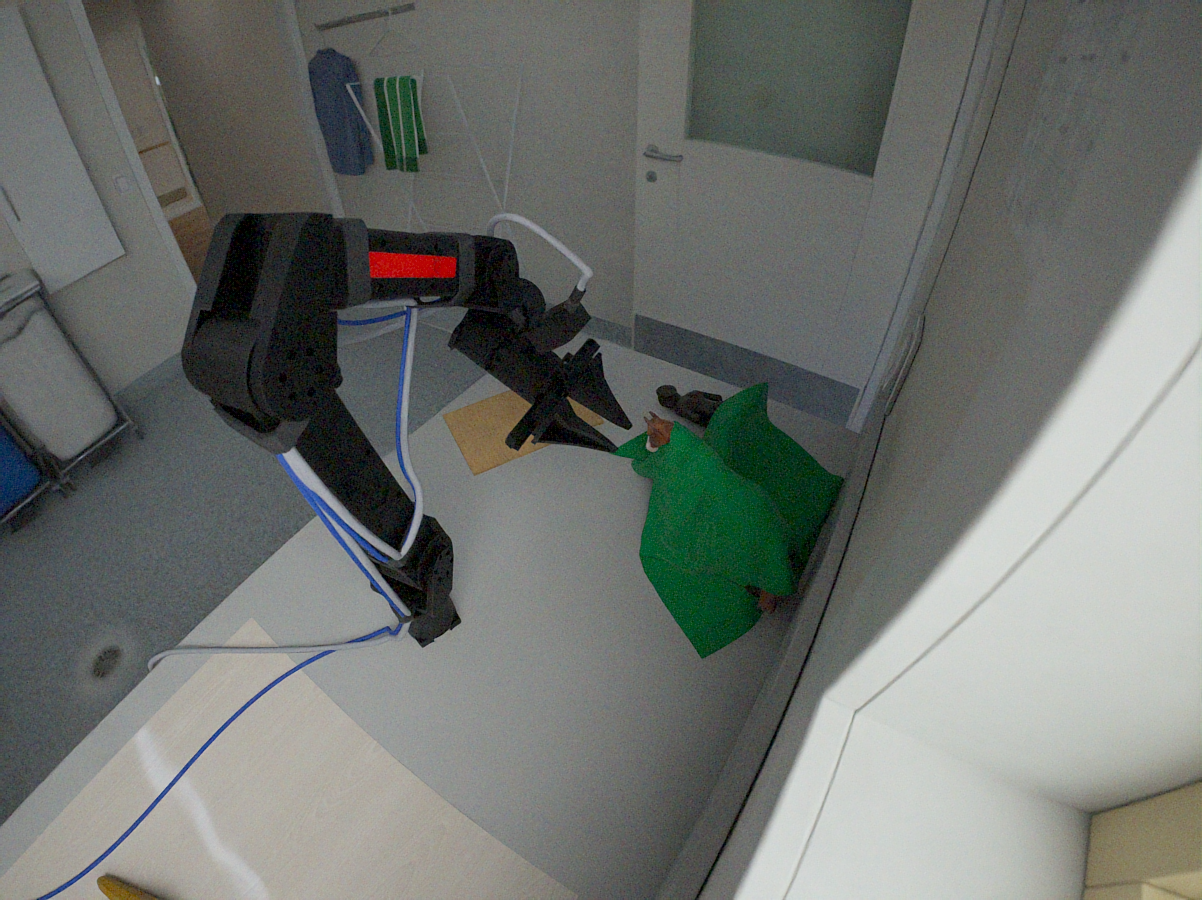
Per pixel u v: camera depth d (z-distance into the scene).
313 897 0.335
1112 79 0.117
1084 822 0.150
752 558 0.512
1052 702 0.130
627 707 0.480
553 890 0.359
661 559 0.596
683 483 0.536
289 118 2.724
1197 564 0.080
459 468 0.706
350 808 0.395
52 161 1.421
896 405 0.565
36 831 0.317
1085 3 0.154
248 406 0.245
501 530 0.632
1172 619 0.091
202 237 4.183
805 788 0.175
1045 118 0.201
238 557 1.610
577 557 0.606
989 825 0.157
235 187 3.635
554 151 2.029
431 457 0.720
